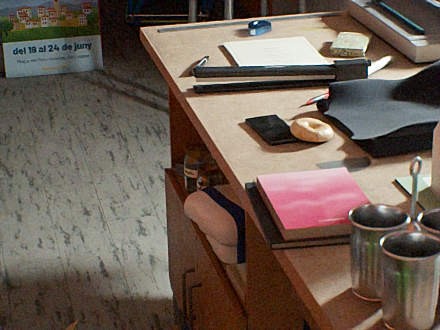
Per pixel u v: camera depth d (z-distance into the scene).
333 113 2.333
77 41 5.784
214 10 6.910
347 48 2.750
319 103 2.381
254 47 2.822
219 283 2.648
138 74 5.760
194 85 2.555
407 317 1.536
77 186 4.444
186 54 2.804
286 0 6.043
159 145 4.833
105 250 3.919
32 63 5.760
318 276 1.714
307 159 2.149
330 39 2.898
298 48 2.805
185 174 3.059
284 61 2.708
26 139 4.936
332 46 2.764
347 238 1.812
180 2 6.569
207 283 2.798
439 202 1.942
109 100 5.394
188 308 3.119
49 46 5.758
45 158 4.725
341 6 4.852
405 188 2.000
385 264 1.531
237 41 2.875
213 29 3.011
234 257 2.464
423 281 1.513
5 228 4.102
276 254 1.843
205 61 2.718
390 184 2.030
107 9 6.992
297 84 2.545
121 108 5.284
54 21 5.734
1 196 4.370
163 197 4.326
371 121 2.301
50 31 5.742
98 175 4.542
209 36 2.949
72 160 4.697
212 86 2.545
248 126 2.322
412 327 1.542
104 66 5.899
